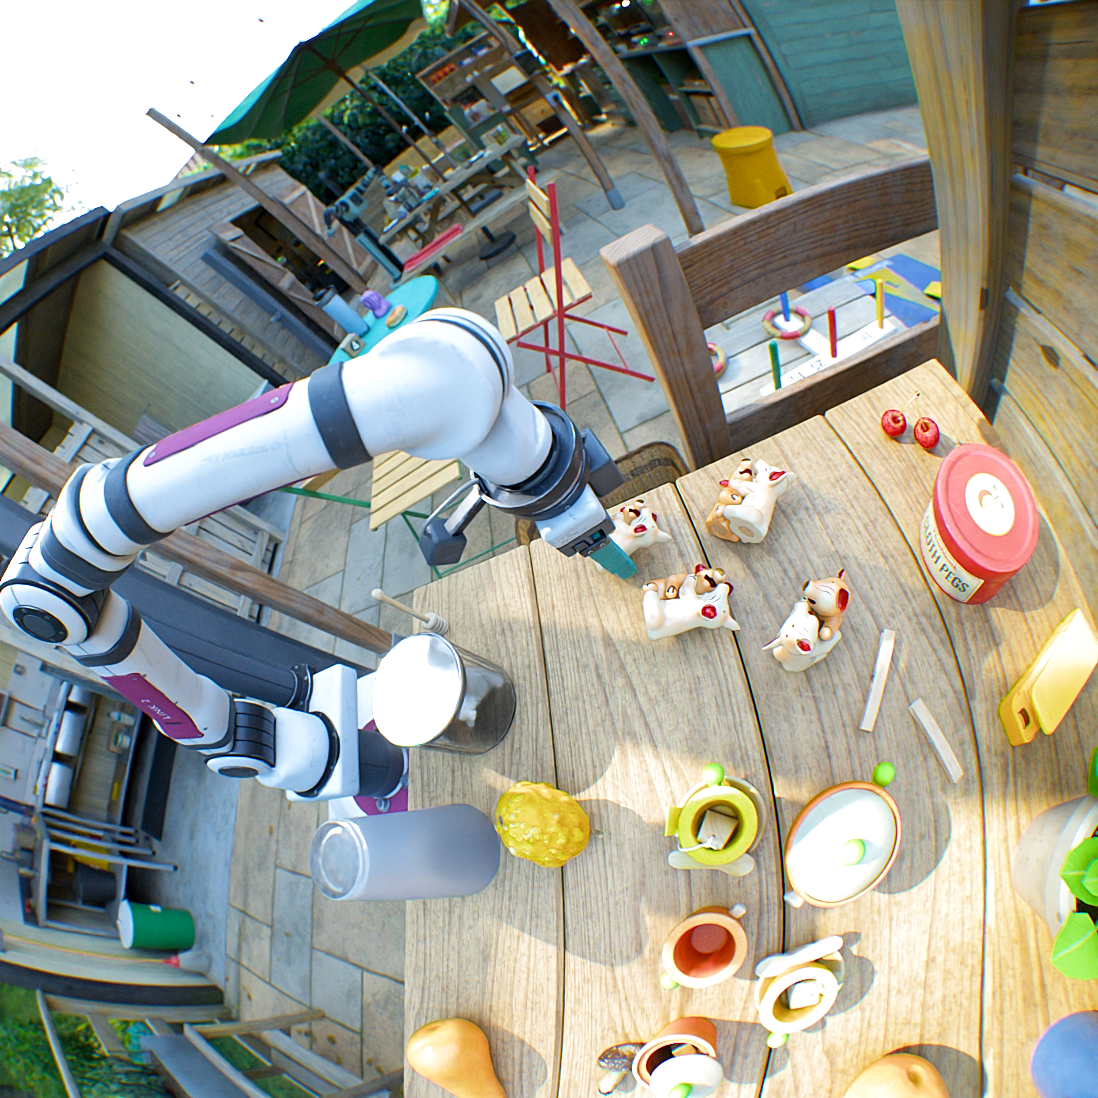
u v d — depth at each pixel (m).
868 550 0.216
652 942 0.193
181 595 1.041
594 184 2.645
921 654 0.159
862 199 0.171
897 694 0.164
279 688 0.543
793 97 1.048
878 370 0.321
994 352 0.131
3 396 2.321
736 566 0.292
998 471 0.105
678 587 0.293
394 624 1.747
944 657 0.143
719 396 0.393
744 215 0.243
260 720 0.435
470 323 0.163
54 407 1.823
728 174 1.328
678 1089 0.071
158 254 2.676
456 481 1.927
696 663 0.282
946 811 0.094
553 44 2.751
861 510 0.229
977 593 0.123
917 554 0.184
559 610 0.390
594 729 0.313
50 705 2.806
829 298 0.619
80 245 2.132
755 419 0.420
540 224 1.094
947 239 0.110
